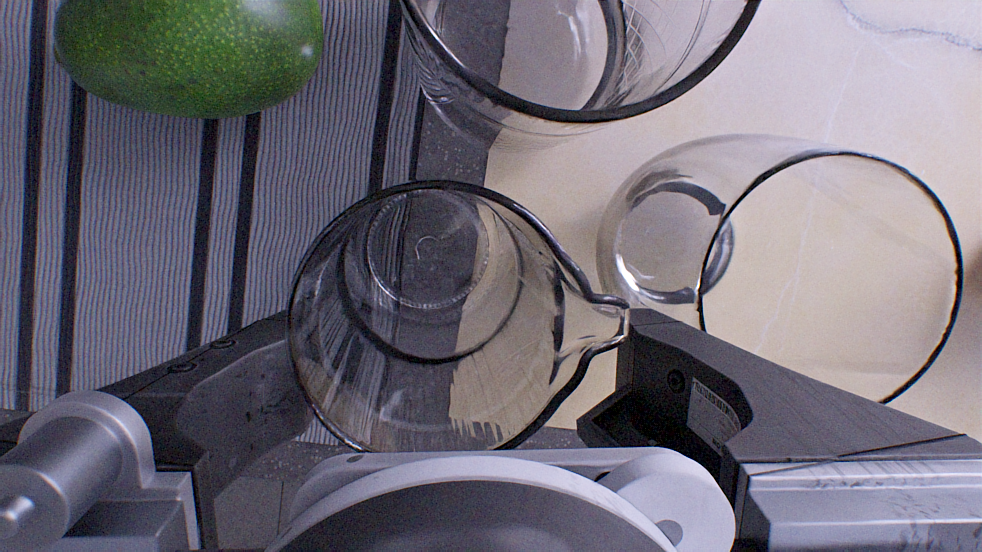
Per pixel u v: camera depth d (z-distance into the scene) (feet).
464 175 0.984
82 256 0.952
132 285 0.964
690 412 0.459
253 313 0.982
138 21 0.705
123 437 0.284
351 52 0.936
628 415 0.525
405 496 0.201
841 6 0.982
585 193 0.998
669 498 0.231
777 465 0.315
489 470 0.212
